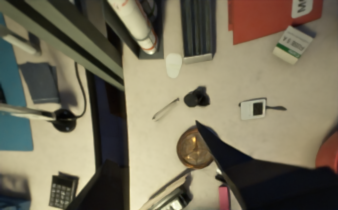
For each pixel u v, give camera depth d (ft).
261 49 1.348
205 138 0.268
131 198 1.671
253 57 1.361
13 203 1.761
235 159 0.208
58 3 1.074
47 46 1.672
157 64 1.507
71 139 1.727
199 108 1.471
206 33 1.402
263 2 1.314
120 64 1.552
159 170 1.593
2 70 1.759
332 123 1.304
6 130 1.819
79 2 1.349
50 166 1.792
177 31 1.453
